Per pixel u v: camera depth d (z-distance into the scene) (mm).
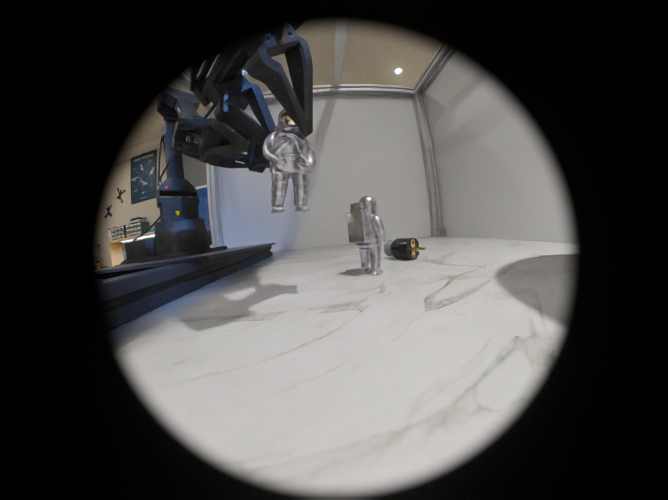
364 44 1060
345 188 878
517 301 110
